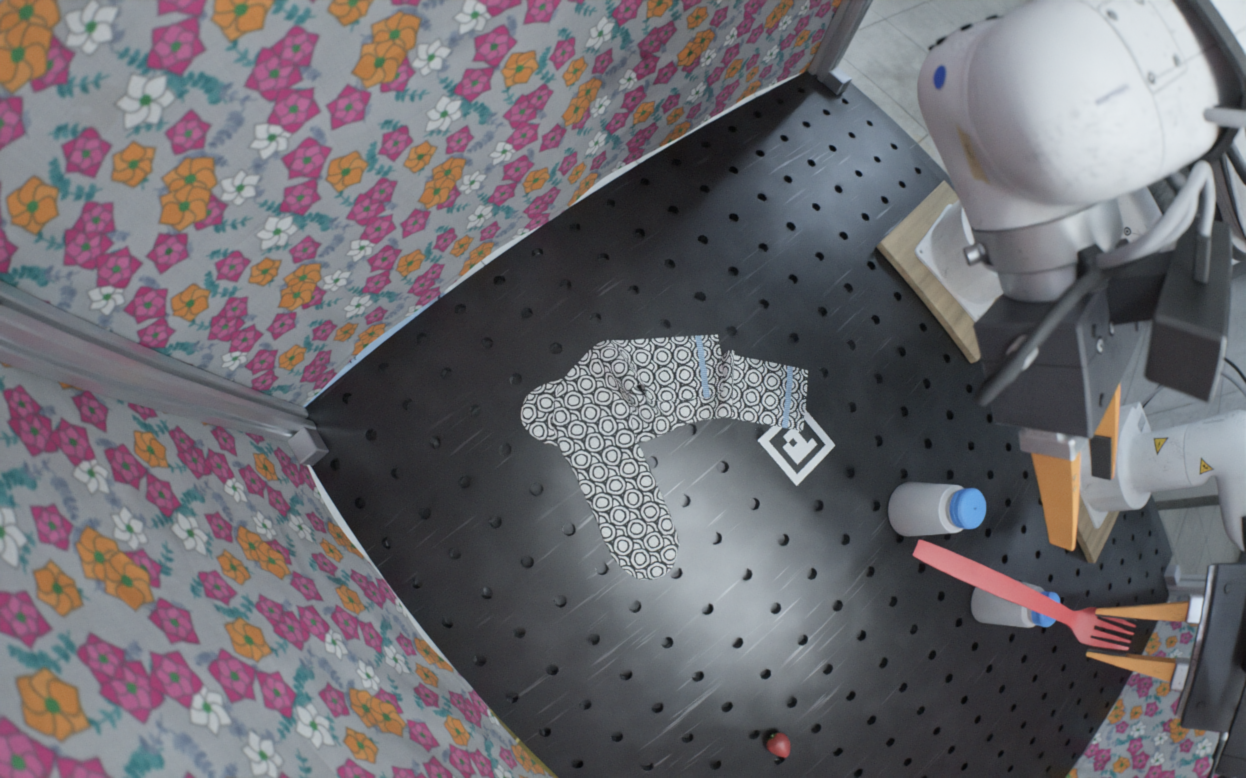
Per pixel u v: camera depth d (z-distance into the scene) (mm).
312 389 468
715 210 543
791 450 482
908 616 442
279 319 355
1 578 87
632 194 544
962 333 504
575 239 528
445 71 274
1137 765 267
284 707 204
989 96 109
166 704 132
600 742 410
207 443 311
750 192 551
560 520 461
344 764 209
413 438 475
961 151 151
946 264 497
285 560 320
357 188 306
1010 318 163
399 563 446
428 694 350
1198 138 64
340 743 222
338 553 405
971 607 441
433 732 307
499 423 481
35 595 102
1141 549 454
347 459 467
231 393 347
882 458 482
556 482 469
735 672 430
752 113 582
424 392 486
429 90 280
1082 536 448
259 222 266
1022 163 112
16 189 108
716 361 492
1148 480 355
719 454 480
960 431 491
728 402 468
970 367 510
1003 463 483
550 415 482
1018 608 371
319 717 225
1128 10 59
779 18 452
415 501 461
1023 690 414
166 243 216
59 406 170
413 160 325
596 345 492
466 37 258
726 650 435
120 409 226
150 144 164
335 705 247
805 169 563
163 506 225
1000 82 102
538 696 420
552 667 439
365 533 451
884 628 440
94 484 174
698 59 436
